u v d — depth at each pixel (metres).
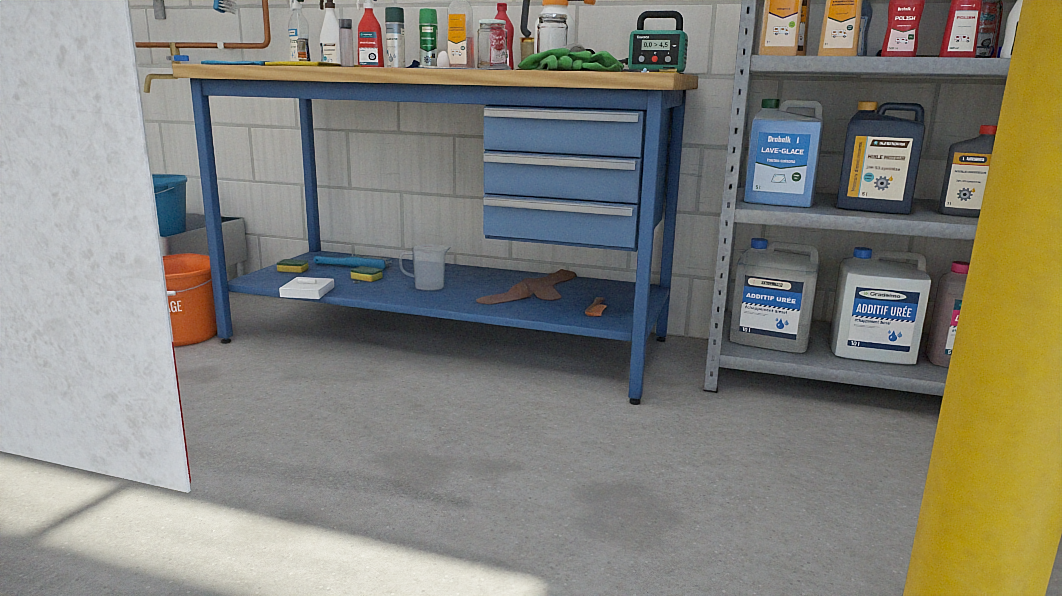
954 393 0.238
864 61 1.795
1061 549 1.442
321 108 2.804
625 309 2.242
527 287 2.441
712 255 2.502
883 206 1.956
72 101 0.356
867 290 2.028
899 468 1.736
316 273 2.573
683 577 1.335
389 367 2.273
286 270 2.579
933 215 1.943
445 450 1.773
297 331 2.574
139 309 0.380
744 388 2.174
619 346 2.498
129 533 1.427
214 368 2.235
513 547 1.410
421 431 1.865
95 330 0.393
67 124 0.361
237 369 2.231
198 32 2.879
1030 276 0.211
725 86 2.344
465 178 2.702
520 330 2.635
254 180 2.988
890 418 1.998
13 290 0.404
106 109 0.351
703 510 1.547
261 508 1.519
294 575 1.318
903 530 1.492
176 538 1.415
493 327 2.661
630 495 1.597
